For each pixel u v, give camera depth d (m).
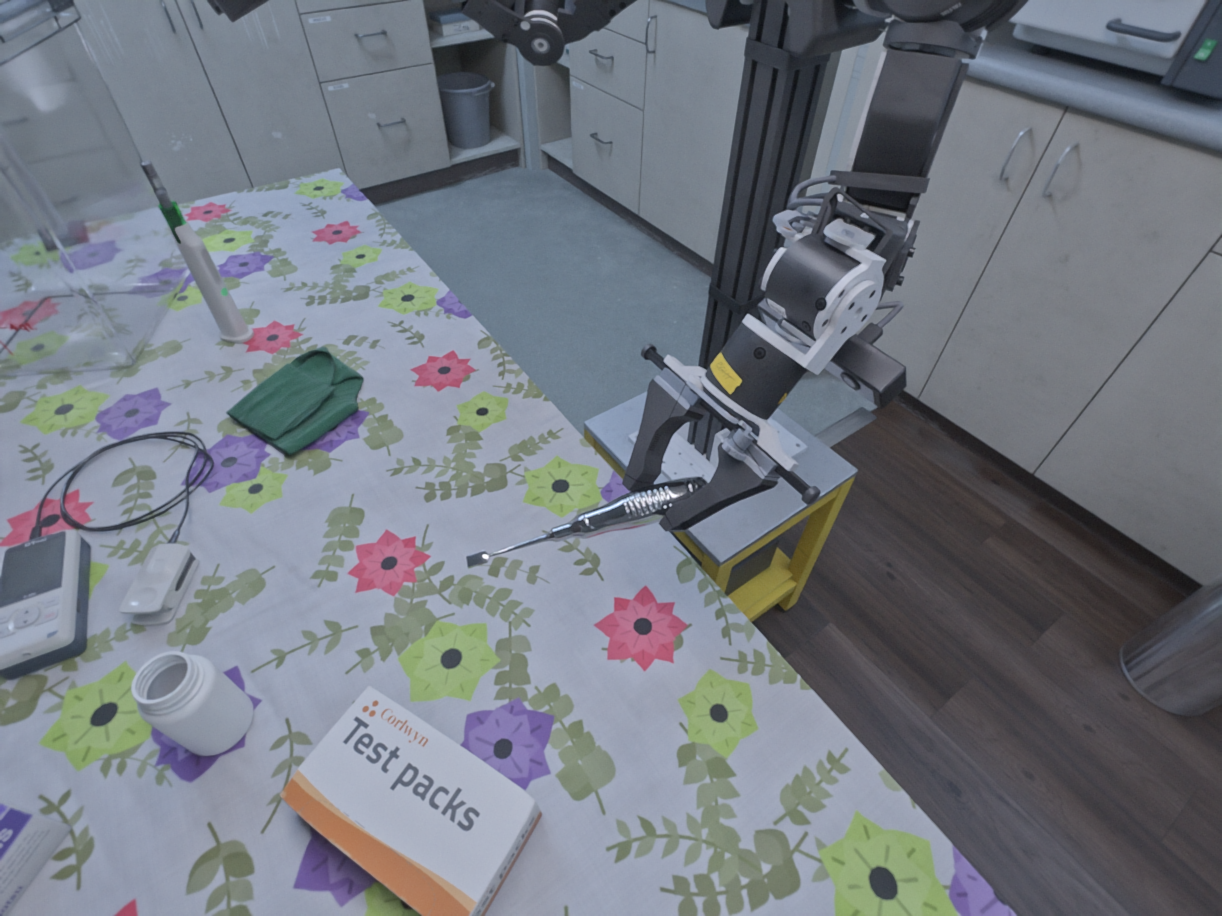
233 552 0.568
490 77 2.848
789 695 0.486
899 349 1.694
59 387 0.717
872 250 0.437
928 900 0.397
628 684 0.490
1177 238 1.116
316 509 0.603
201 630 0.516
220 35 2.020
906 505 1.601
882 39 1.287
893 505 1.601
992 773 1.166
